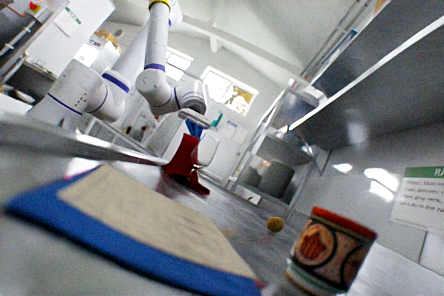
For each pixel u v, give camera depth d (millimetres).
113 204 152
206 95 2684
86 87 653
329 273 171
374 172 696
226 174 3844
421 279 345
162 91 684
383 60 459
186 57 4416
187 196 409
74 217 98
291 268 212
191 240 177
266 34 3104
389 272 399
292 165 1793
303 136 1266
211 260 153
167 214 213
